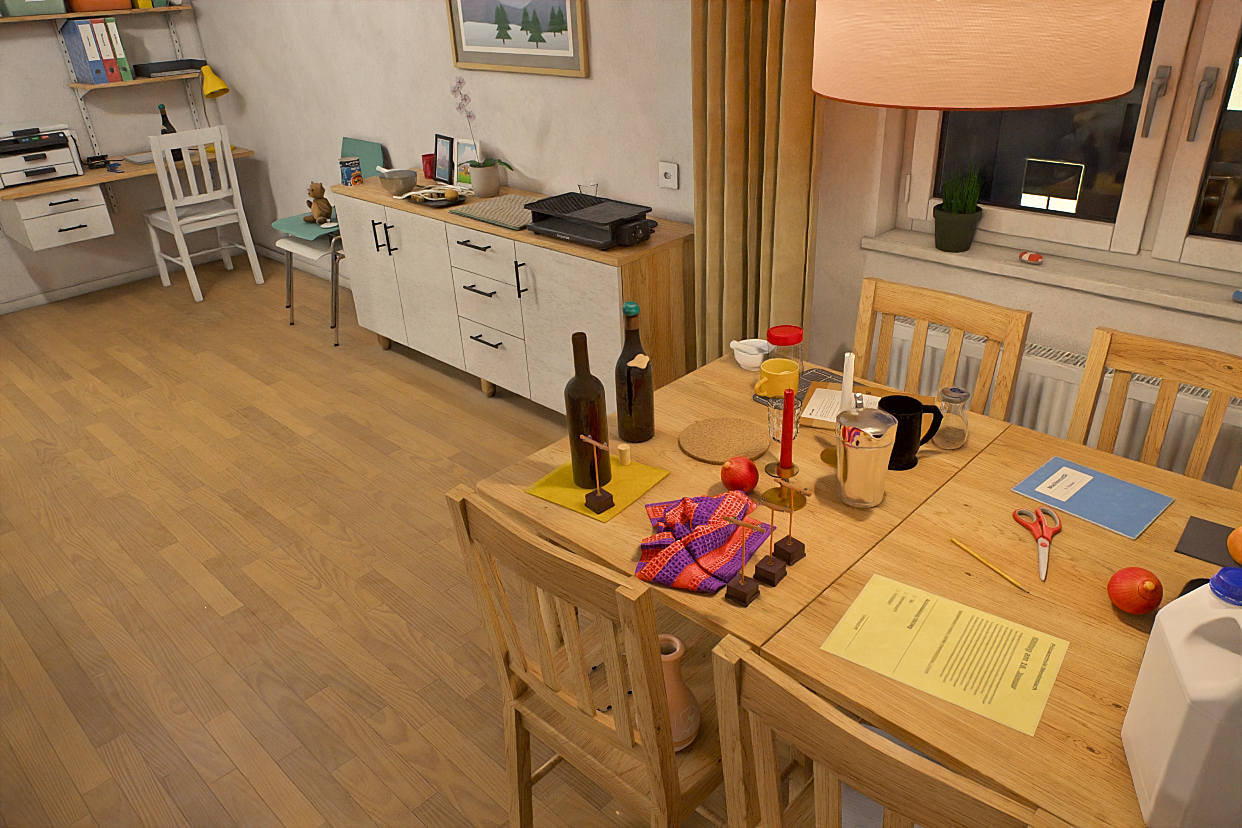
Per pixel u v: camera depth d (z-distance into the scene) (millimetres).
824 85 1193
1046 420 2325
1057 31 1010
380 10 3931
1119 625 1303
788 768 1742
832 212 2696
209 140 4810
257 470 3293
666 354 3117
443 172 3846
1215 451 2066
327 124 4622
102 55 4711
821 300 2844
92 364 4275
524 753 1677
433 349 3810
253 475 3261
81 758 2108
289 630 2485
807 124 2416
